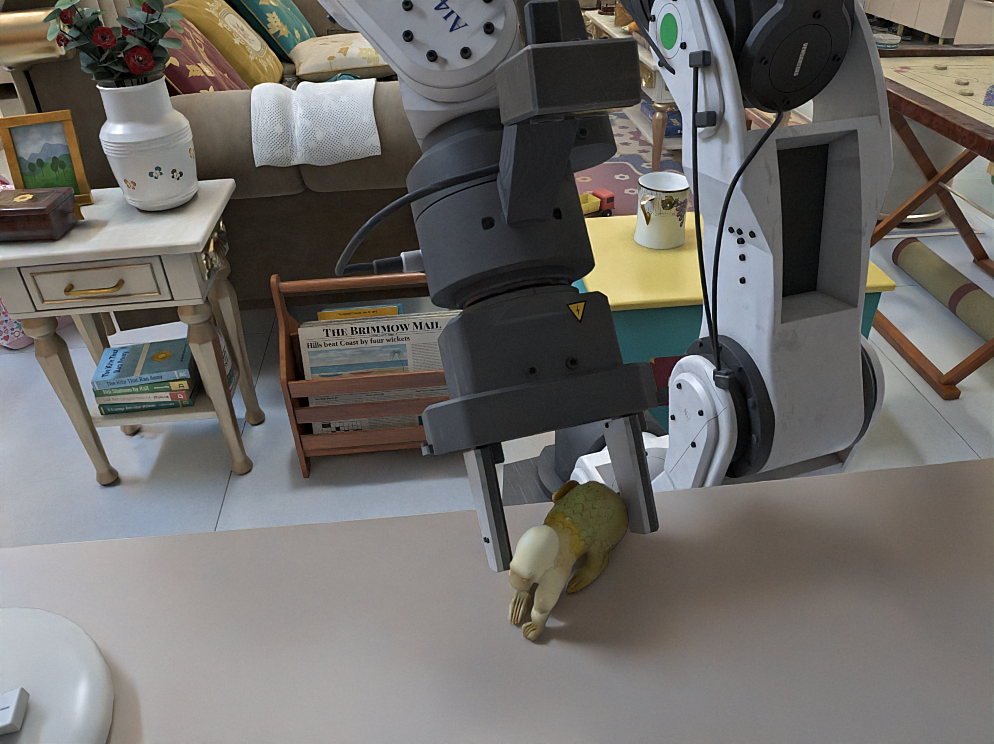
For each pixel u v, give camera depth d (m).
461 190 0.350
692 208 2.632
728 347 0.679
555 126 0.299
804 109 3.656
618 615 0.359
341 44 2.270
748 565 0.382
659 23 0.636
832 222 0.661
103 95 1.193
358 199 1.690
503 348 0.353
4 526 1.441
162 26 1.185
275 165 1.449
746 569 0.380
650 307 1.317
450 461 1.570
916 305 2.047
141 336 2.029
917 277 2.106
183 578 0.385
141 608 0.369
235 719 0.319
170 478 1.549
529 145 0.304
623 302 1.308
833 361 0.663
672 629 0.352
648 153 3.130
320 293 1.789
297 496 1.496
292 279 1.772
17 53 1.271
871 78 0.613
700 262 0.627
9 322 1.945
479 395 0.345
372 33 0.349
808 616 0.354
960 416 1.639
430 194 0.360
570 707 0.320
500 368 0.351
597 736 0.309
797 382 0.655
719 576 0.377
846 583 0.370
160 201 1.282
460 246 0.349
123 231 1.239
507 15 0.340
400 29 0.344
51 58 1.301
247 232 1.713
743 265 0.652
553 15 0.262
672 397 0.735
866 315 1.401
